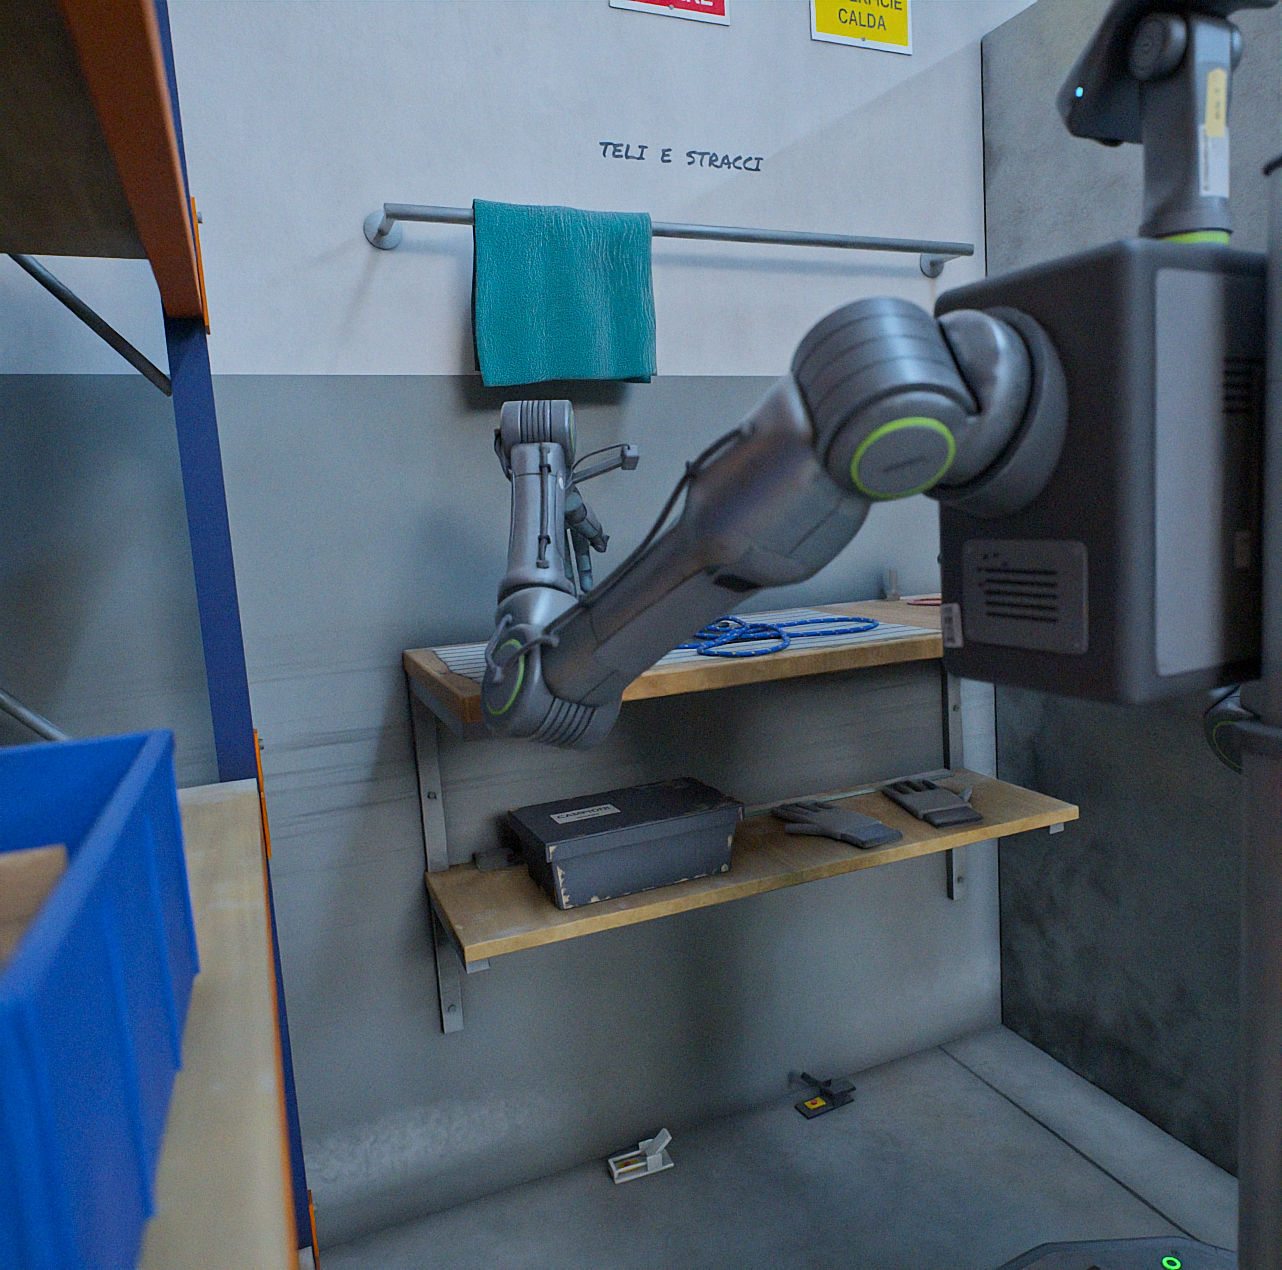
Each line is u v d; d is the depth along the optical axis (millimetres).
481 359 1411
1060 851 1887
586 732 930
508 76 1510
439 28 1463
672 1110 1790
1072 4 1653
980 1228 1526
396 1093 1580
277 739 1459
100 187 862
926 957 2000
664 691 1211
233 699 1183
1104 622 656
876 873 1930
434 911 1557
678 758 1732
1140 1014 1750
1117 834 1755
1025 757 1947
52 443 1312
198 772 1420
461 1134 1631
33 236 993
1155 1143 1699
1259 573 690
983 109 1872
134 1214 402
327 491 1457
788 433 668
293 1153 1259
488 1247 1541
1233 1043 1582
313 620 1465
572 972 1686
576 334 1458
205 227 1362
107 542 1348
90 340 1319
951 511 766
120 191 875
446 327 1505
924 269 1844
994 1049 2007
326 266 1429
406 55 1448
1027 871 1976
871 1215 1566
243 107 1368
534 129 1533
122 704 1373
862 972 1938
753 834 1647
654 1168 1691
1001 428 655
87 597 1344
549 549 1023
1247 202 1413
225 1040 593
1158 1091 1732
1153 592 646
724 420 1710
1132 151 1577
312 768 1483
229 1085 545
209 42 1344
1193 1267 1094
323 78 1406
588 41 1555
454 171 1490
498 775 1602
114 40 477
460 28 1475
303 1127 1525
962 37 1838
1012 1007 2061
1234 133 1420
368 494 1481
